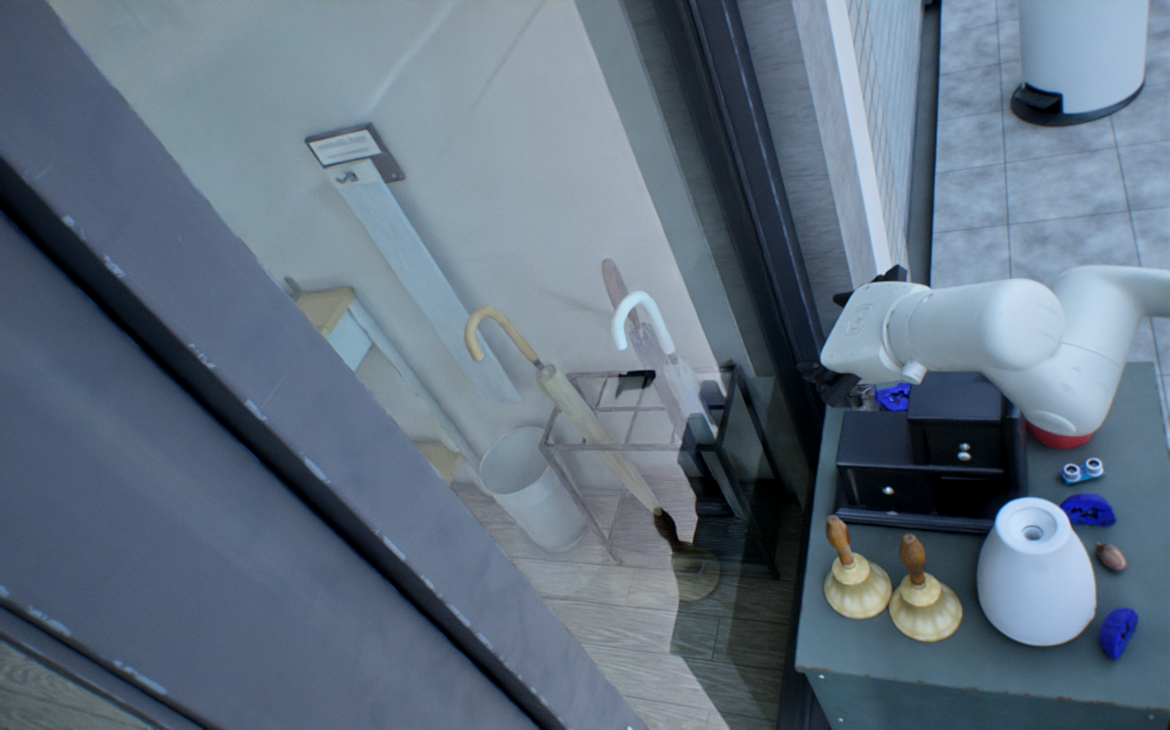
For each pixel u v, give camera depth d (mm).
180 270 300
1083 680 878
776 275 1183
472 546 449
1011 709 953
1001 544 855
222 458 333
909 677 950
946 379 956
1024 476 959
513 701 524
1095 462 1026
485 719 483
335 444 363
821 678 1041
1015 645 929
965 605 982
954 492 1065
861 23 1400
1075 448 1063
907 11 2795
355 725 391
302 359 349
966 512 1040
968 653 943
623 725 604
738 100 995
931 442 964
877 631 1000
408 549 403
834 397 844
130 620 295
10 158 250
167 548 310
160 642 305
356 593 395
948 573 1016
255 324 329
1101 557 944
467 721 468
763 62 1004
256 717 341
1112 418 1071
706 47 950
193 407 322
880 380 812
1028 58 2571
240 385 321
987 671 922
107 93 279
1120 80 2476
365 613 400
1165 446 1018
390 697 413
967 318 663
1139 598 912
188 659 315
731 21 934
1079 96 2522
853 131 1280
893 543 1070
